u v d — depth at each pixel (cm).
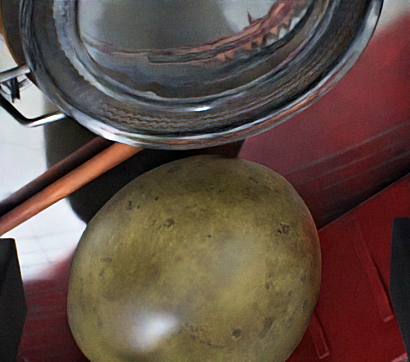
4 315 10.4
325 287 35.3
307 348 34.7
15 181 31.6
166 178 28.6
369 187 35.7
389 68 31.3
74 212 33.3
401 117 33.2
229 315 26.9
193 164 28.9
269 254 26.9
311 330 34.8
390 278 11.4
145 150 31.8
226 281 26.7
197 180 28.0
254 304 27.0
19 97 21.9
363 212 35.6
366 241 35.1
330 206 36.1
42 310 37.1
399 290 10.8
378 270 34.3
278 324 27.9
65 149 31.0
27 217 32.1
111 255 28.2
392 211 34.9
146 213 28.0
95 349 29.8
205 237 26.9
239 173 28.1
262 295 27.0
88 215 33.6
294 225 27.6
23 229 33.4
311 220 28.7
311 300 28.8
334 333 34.3
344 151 33.9
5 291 10.5
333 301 34.9
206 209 27.2
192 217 27.2
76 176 31.3
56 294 36.6
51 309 37.2
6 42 20.1
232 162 28.8
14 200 32.3
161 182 28.5
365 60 30.8
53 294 36.5
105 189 32.8
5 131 29.9
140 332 27.7
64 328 38.3
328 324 34.6
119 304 27.9
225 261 26.7
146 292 27.4
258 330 27.5
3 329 10.3
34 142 30.5
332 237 36.0
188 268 26.9
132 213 28.3
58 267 35.4
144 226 27.8
